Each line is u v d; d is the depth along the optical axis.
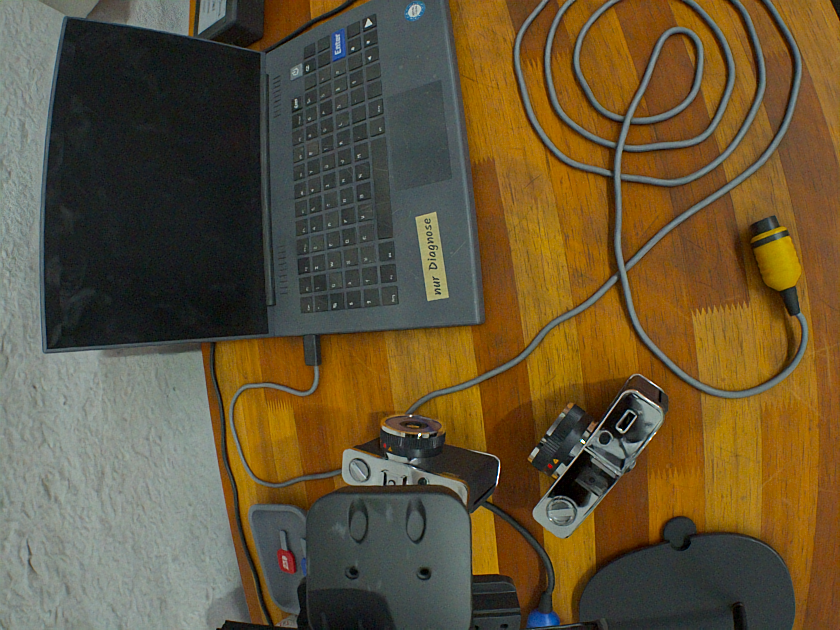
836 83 0.218
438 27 0.367
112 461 0.496
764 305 0.259
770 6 0.233
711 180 0.275
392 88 0.394
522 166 0.351
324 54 0.434
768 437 0.256
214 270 0.438
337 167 0.429
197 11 0.505
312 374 0.471
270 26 0.503
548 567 0.331
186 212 0.422
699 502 0.281
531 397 0.352
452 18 0.377
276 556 0.506
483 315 0.365
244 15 0.477
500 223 0.362
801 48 0.229
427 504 0.124
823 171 0.231
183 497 0.581
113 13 0.545
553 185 0.338
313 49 0.442
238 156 0.459
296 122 0.455
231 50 0.456
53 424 0.437
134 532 0.503
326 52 0.433
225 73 0.451
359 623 0.116
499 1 0.352
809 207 0.239
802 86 0.232
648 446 0.303
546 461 0.285
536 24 0.337
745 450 0.265
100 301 0.368
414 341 0.407
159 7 0.632
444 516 0.123
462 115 0.367
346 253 0.422
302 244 0.451
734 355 0.271
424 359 0.402
